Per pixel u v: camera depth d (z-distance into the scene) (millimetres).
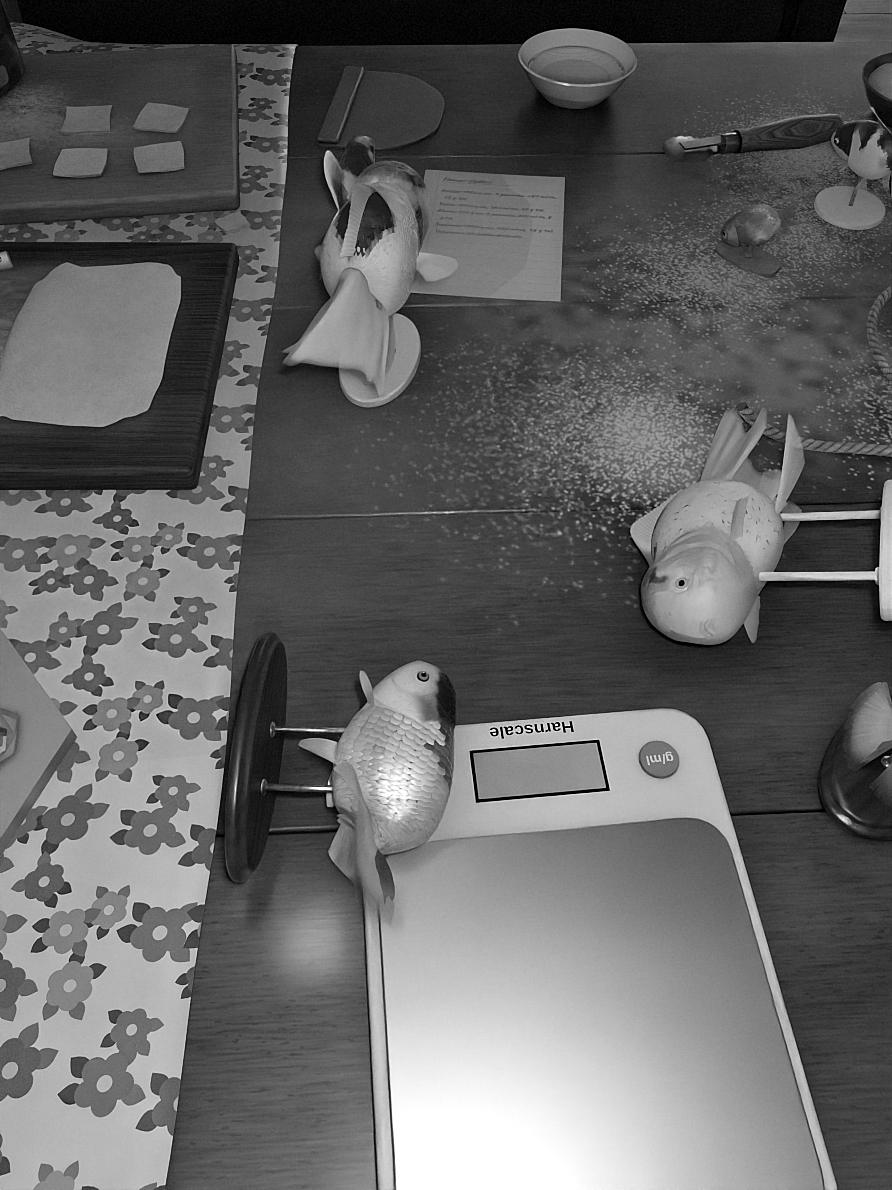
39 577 506
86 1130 357
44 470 529
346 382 588
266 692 408
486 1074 355
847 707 468
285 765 446
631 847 407
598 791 426
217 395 589
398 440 569
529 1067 357
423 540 525
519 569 514
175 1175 350
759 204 649
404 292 524
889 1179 353
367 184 535
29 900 407
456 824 416
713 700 469
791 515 483
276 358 609
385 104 789
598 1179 336
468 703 466
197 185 692
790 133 745
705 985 375
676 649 486
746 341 626
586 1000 371
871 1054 377
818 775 447
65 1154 351
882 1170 354
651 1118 348
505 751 437
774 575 453
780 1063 359
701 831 411
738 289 657
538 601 502
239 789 379
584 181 732
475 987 373
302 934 401
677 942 384
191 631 488
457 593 504
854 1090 370
